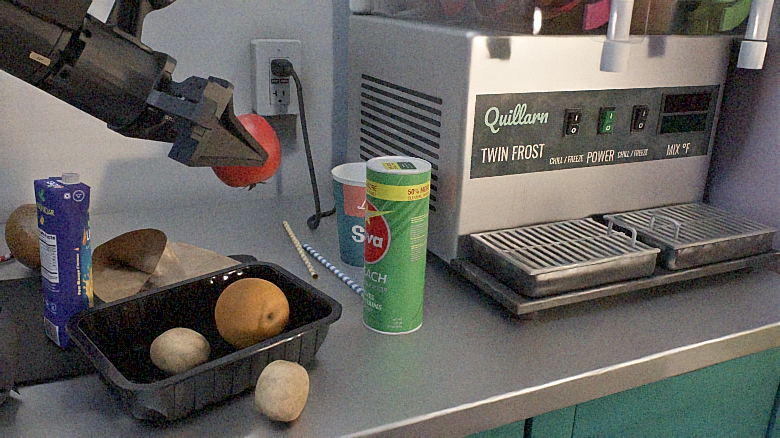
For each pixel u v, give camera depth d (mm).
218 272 713
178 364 600
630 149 911
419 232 694
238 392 604
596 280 770
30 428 553
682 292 853
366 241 709
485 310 786
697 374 771
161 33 1040
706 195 1032
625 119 890
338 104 1203
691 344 728
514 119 813
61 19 395
